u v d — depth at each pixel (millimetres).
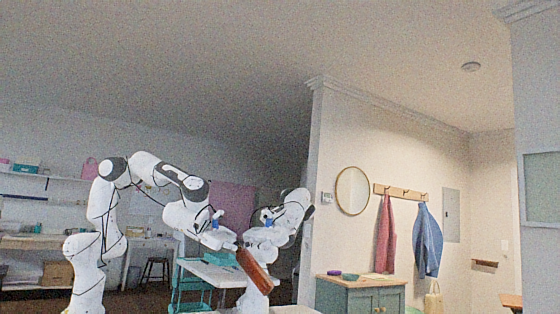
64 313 1276
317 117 3003
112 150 5345
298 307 1992
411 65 2646
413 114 3678
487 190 4097
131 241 4912
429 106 3498
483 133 4199
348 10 2028
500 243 3870
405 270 3379
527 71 1761
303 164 7433
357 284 2441
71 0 2189
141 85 3673
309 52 2591
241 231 6105
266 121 4649
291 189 1824
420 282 3495
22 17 2461
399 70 2750
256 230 1331
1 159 4393
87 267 1293
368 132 3290
